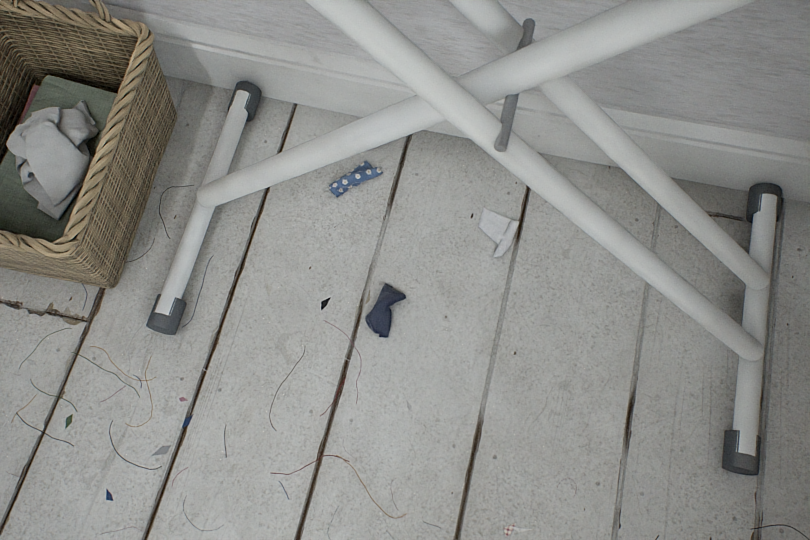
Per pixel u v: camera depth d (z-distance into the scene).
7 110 1.186
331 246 1.169
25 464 1.067
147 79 1.099
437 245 1.165
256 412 1.082
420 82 0.637
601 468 1.044
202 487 1.049
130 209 1.141
